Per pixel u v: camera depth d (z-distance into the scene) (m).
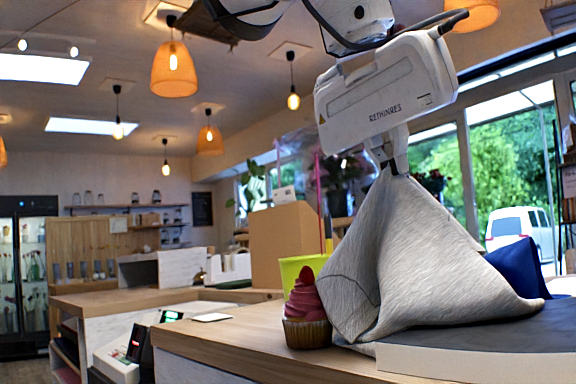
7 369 5.089
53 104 4.928
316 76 5.025
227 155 7.351
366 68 0.502
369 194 0.518
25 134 5.828
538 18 3.307
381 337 0.443
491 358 0.316
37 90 4.455
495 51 3.644
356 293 0.488
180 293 1.510
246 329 0.675
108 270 5.054
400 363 0.377
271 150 6.315
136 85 4.728
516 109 6.052
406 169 0.520
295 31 3.918
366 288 0.504
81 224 5.032
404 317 0.425
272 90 5.318
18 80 4.114
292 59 4.288
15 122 5.282
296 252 1.182
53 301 1.805
